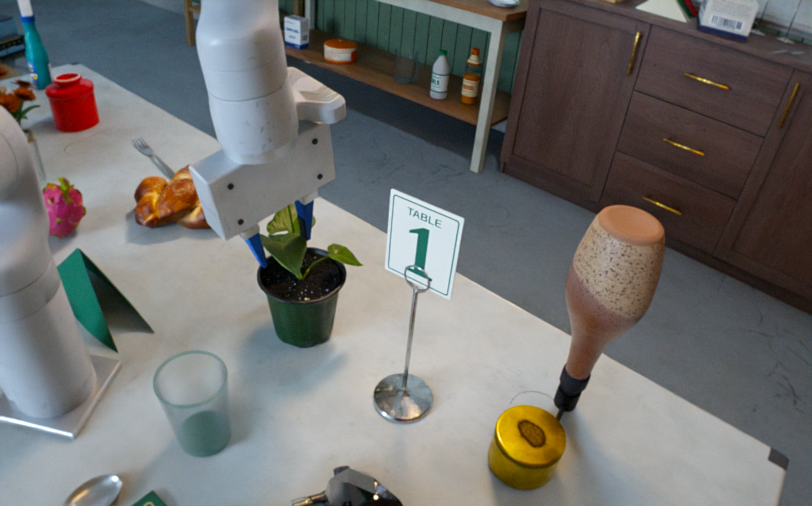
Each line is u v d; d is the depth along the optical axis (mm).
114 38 4024
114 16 4538
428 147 2870
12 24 3563
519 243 2243
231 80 425
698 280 2148
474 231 2283
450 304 784
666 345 1830
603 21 2071
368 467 566
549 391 670
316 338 687
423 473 566
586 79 2227
